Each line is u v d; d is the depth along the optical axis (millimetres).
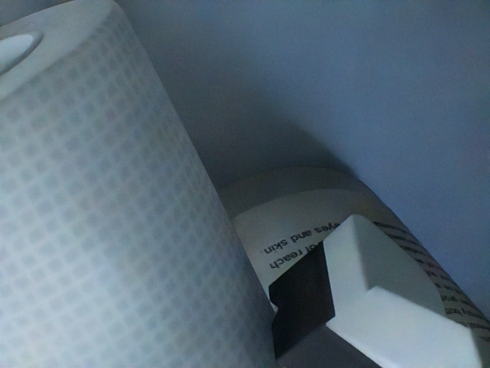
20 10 215
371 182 298
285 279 124
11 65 105
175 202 109
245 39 246
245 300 118
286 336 115
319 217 255
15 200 97
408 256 128
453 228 329
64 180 98
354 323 106
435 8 268
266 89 259
